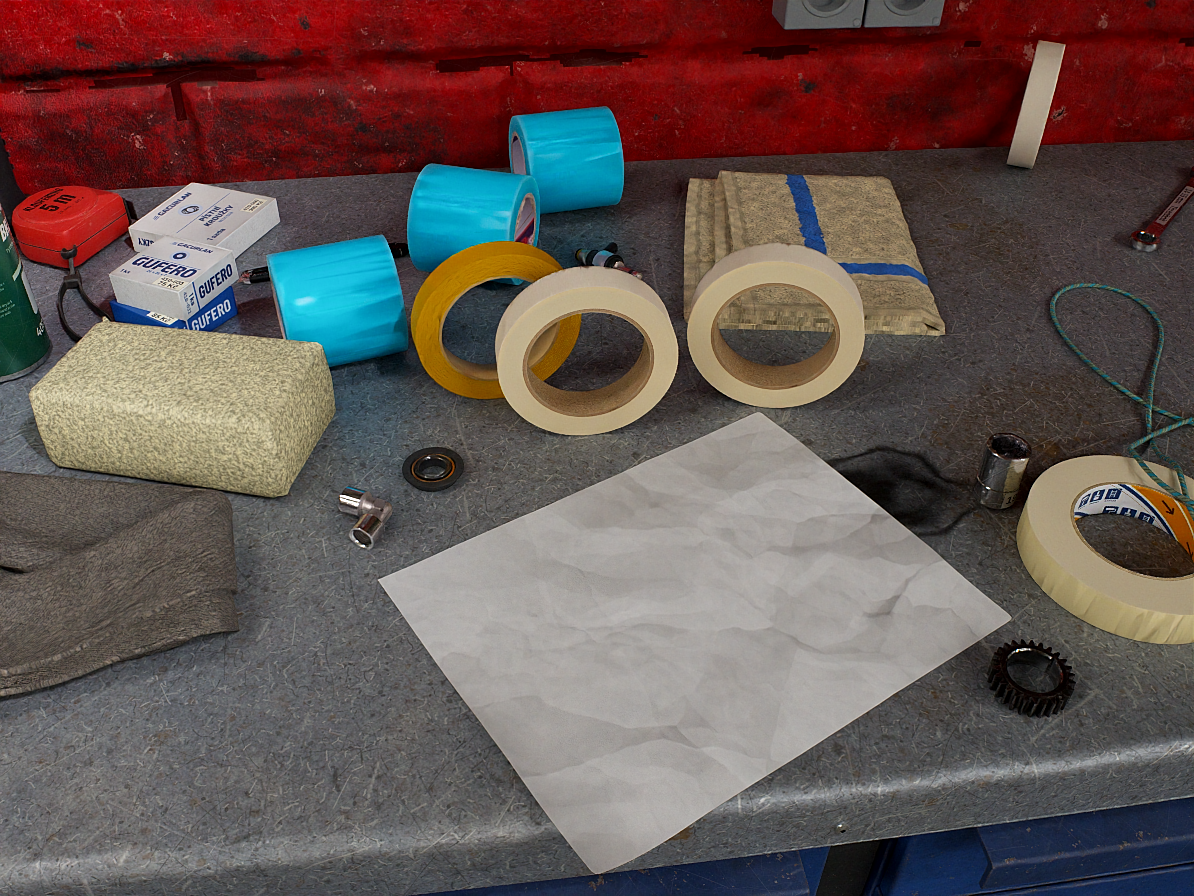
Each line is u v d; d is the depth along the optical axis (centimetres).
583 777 51.7
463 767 52.1
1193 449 70.9
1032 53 102.6
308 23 91.6
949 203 96.1
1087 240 91.6
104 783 51.1
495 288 84.5
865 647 58.0
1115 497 65.2
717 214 91.4
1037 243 90.9
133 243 87.7
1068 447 70.8
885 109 103.8
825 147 106.7
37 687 53.5
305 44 92.8
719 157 104.7
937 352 78.7
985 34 101.4
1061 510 62.8
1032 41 101.9
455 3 92.7
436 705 54.8
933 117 105.2
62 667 54.3
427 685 55.7
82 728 53.4
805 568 62.2
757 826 52.1
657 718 54.4
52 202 86.2
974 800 53.3
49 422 65.2
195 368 66.0
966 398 74.7
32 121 94.0
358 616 59.2
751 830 52.2
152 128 95.9
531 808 50.5
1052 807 54.9
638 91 99.7
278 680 55.8
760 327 80.4
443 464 68.2
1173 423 72.9
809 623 59.2
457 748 52.9
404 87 96.5
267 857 48.8
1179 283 86.7
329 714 54.3
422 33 93.7
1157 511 64.7
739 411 73.2
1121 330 81.4
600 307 64.9
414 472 67.3
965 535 64.6
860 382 75.9
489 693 55.3
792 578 61.7
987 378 76.4
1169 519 64.3
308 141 98.7
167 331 69.0
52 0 87.6
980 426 72.4
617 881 53.5
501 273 67.8
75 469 68.1
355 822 49.8
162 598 56.4
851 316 67.9
